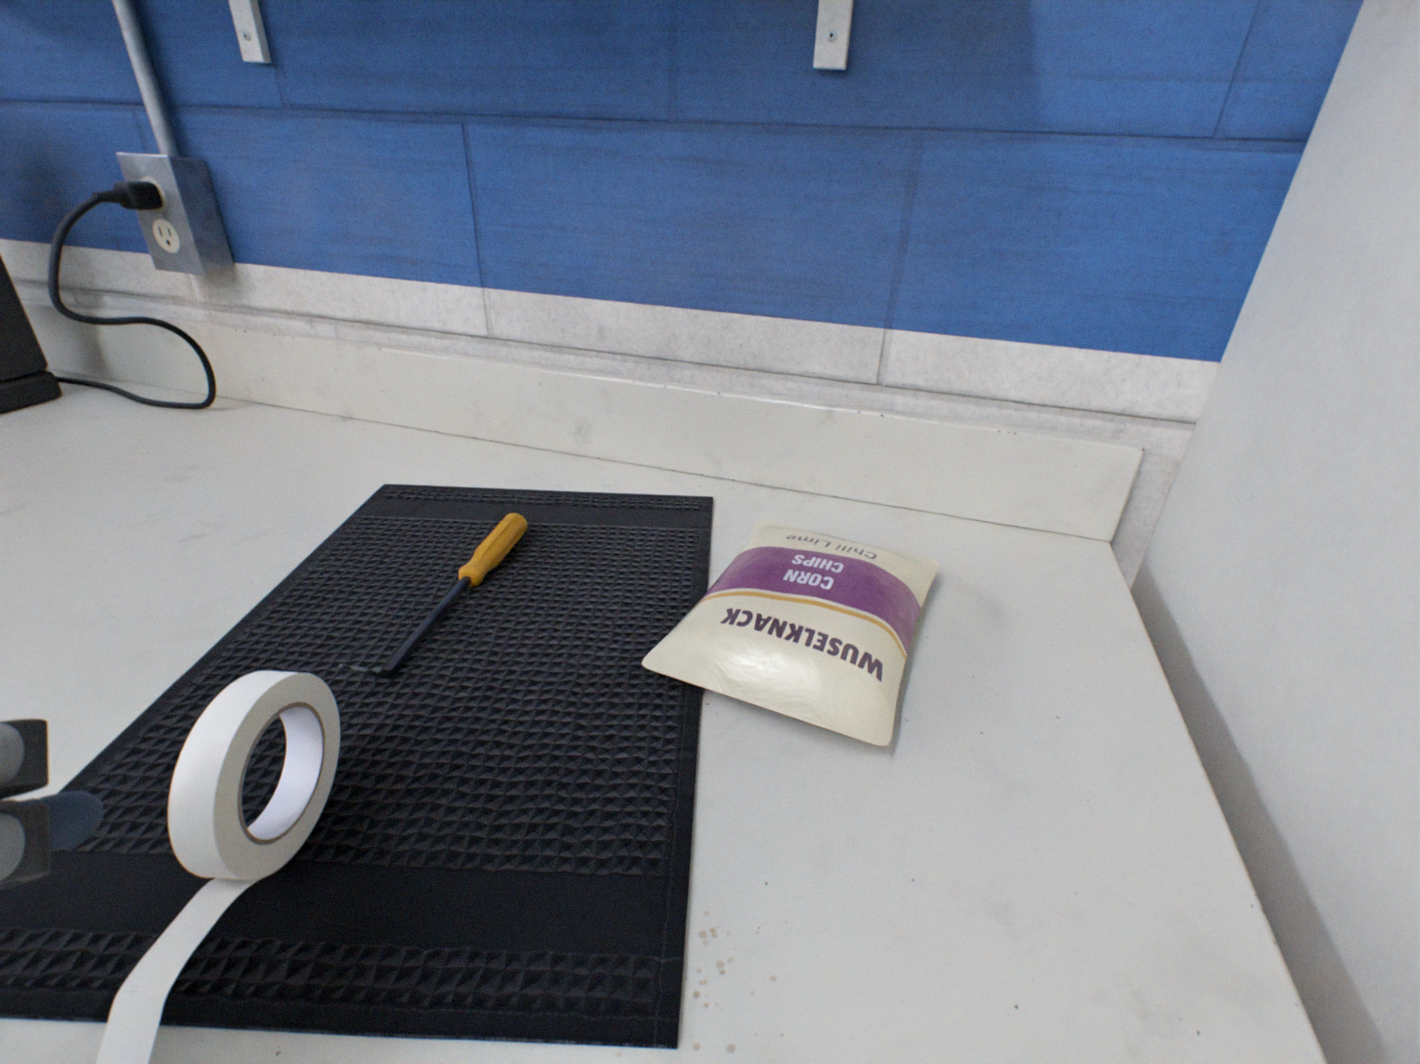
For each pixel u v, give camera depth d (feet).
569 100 1.934
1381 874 0.956
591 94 1.910
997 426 1.946
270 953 0.888
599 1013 0.840
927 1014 0.864
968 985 0.896
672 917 0.948
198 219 2.382
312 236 2.385
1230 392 1.664
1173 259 1.687
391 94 2.077
